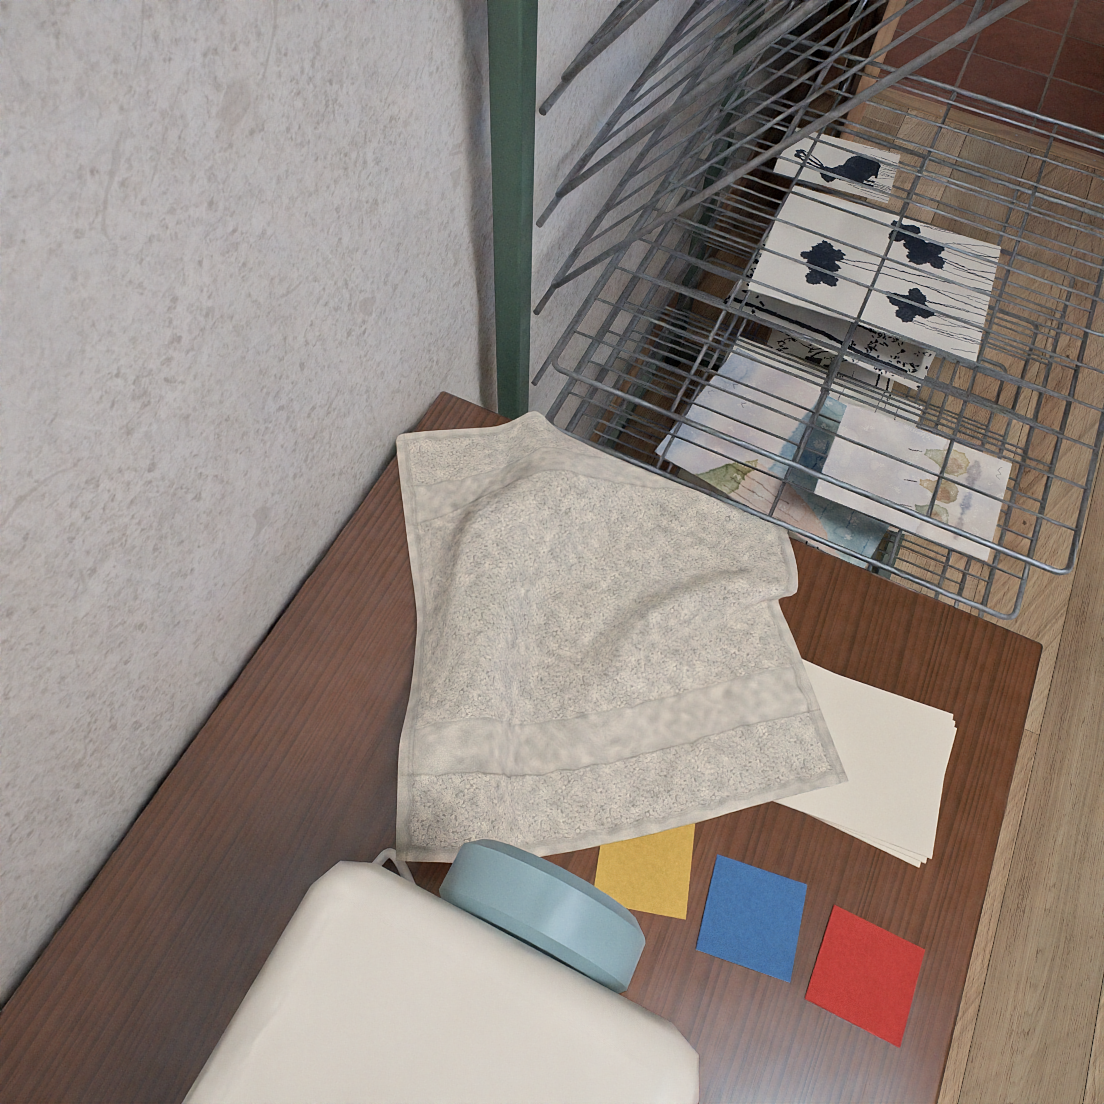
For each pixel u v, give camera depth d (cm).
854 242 108.9
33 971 53.3
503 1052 27.1
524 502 64.7
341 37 47.9
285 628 64.7
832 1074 52.5
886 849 58.8
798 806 59.6
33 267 36.0
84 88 34.8
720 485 102.2
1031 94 221.5
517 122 60.0
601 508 67.5
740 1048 53.0
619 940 31.4
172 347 45.7
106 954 53.9
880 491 91.3
